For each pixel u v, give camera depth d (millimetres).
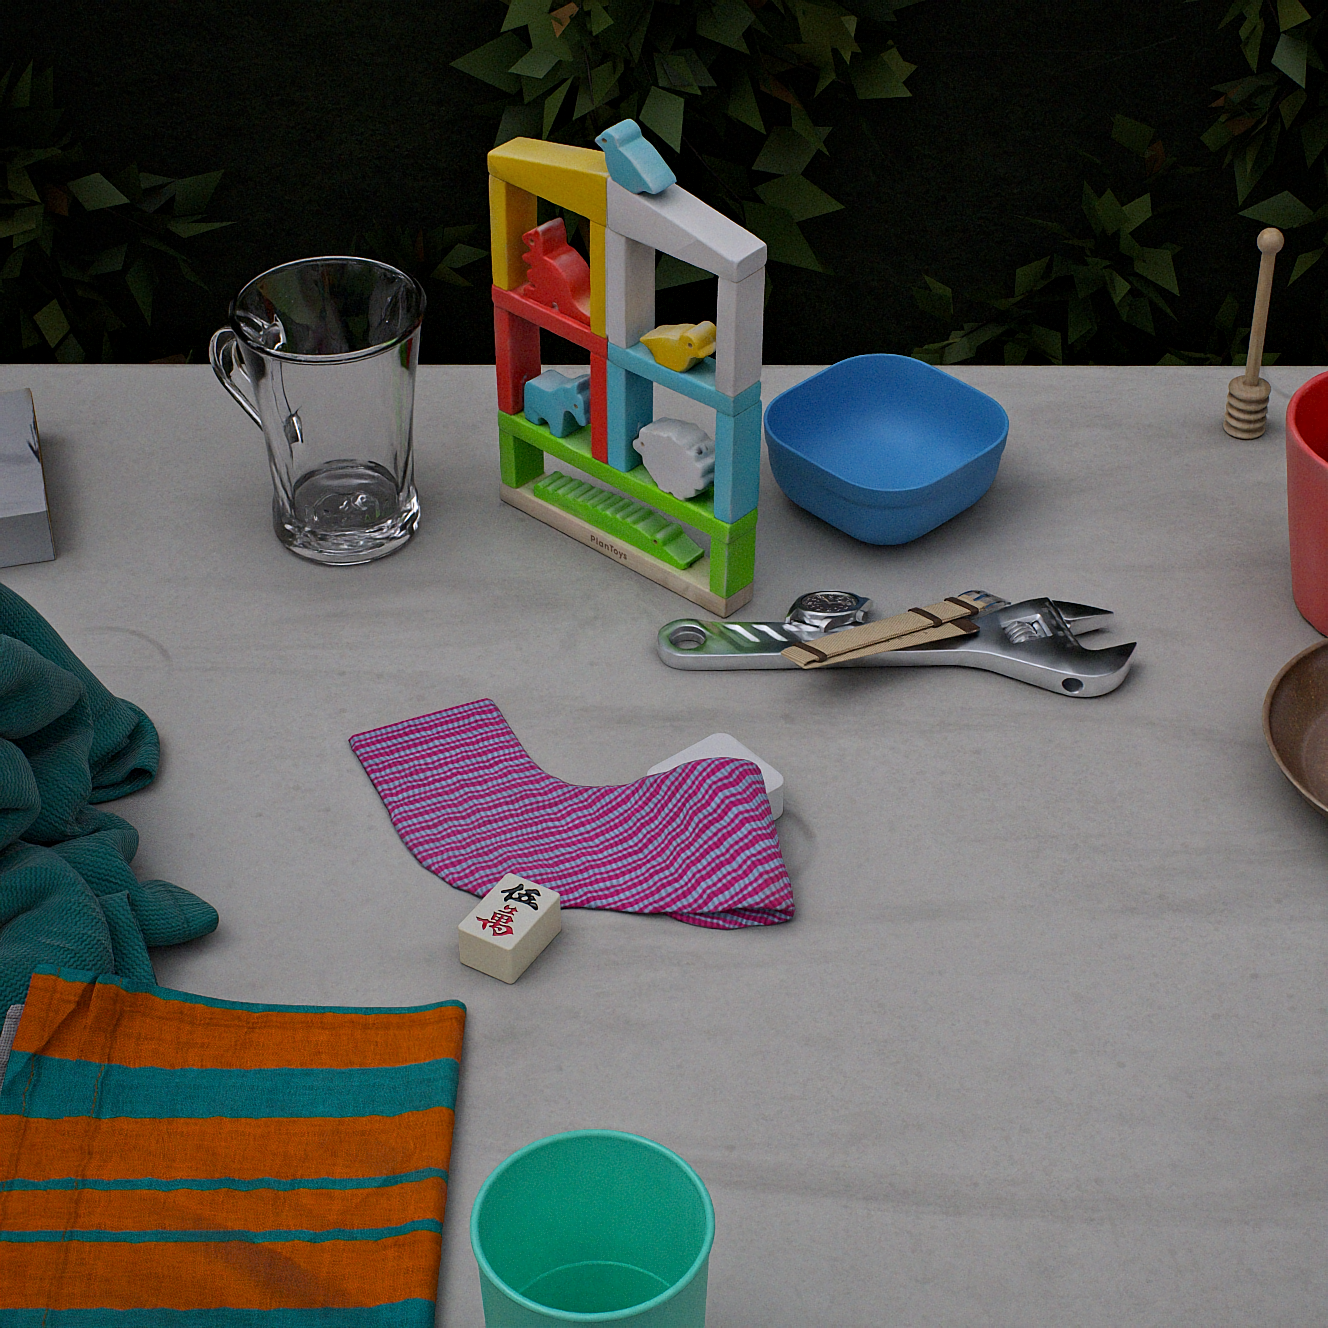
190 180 1658
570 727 1209
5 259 1722
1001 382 1417
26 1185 1008
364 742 1197
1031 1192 1008
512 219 1243
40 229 1593
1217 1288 975
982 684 1231
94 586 1288
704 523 1245
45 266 1703
